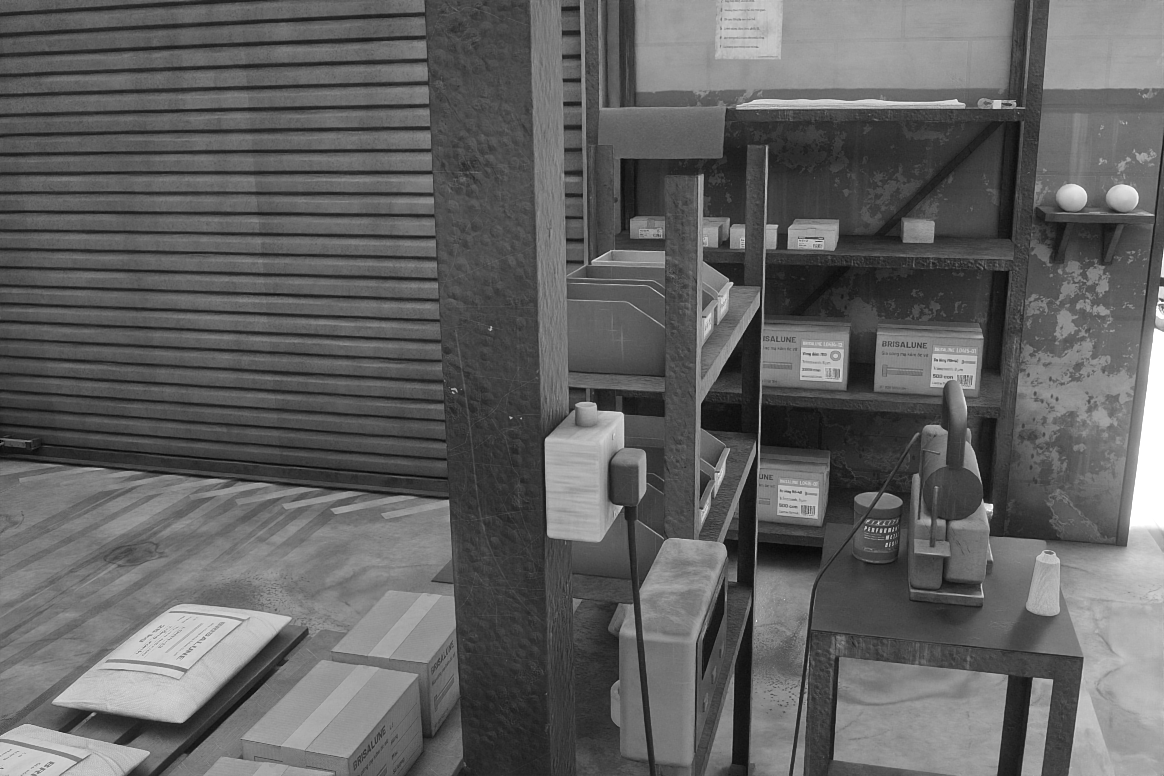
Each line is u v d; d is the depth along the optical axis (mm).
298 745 1926
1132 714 2545
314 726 1985
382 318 3926
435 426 3978
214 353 4155
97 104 3997
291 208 3897
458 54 769
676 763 1123
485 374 828
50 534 3715
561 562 905
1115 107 3172
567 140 3571
